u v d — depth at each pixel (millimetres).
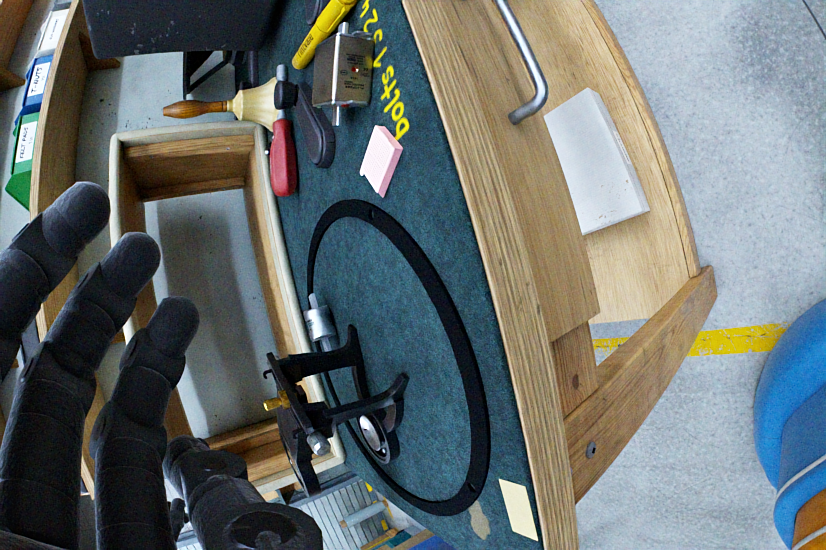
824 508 205
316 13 243
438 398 225
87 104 492
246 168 581
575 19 692
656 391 357
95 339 61
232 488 62
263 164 464
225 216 683
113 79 529
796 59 384
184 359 87
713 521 713
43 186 334
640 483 953
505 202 189
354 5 206
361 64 201
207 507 55
